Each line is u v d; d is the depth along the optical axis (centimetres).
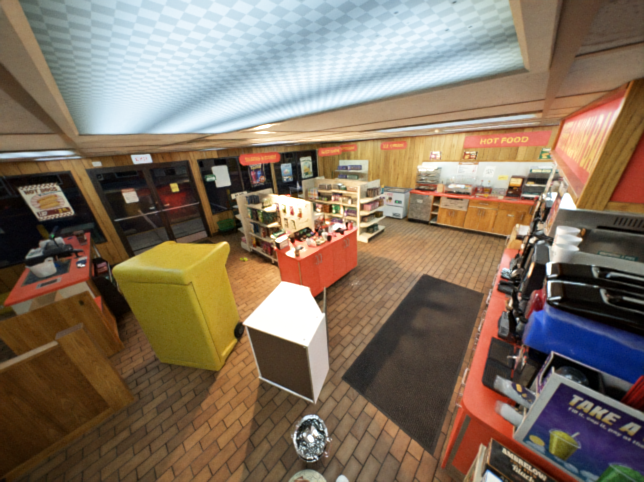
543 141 428.7
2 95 31.3
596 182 56.8
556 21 18.4
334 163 821.3
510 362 126.8
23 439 159.4
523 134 444.8
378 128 174.1
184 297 191.1
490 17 18.0
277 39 19.2
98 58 20.3
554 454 89.7
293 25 17.2
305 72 28.3
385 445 165.6
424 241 490.6
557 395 81.6
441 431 171.3
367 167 721.4
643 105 48.4
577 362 83.4
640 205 53.4
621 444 73.1
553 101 80.0
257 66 25.1
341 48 21.9
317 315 191.5
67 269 280.6
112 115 46.5
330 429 177.3
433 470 151.4
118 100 35.2
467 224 511.0
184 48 19.6
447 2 15.6
